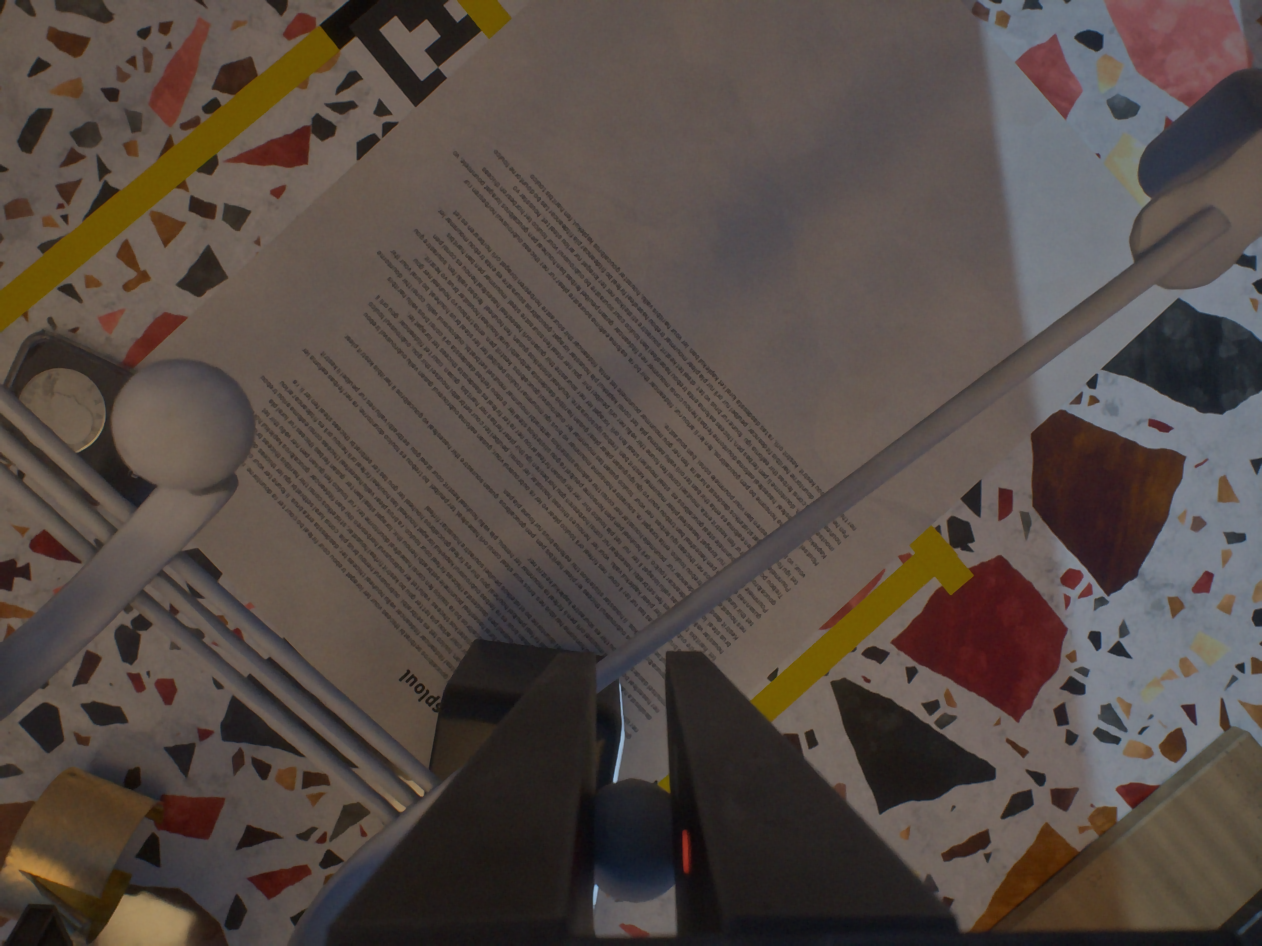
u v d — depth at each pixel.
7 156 0.431
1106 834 0.452
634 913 0.450
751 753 0.118
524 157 0.437
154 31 0.431
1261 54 0.446
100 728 0.440
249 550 0.439
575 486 0.442
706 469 0.444
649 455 0.443
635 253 0.440
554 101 0.437
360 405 0.438
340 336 0.437
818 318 0.443
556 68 0.436
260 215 0.435
